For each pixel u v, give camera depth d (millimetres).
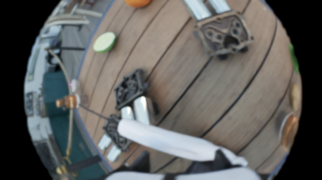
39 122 1285
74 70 2090
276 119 128
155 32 227
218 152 117
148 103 204
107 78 308
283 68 112
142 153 125
